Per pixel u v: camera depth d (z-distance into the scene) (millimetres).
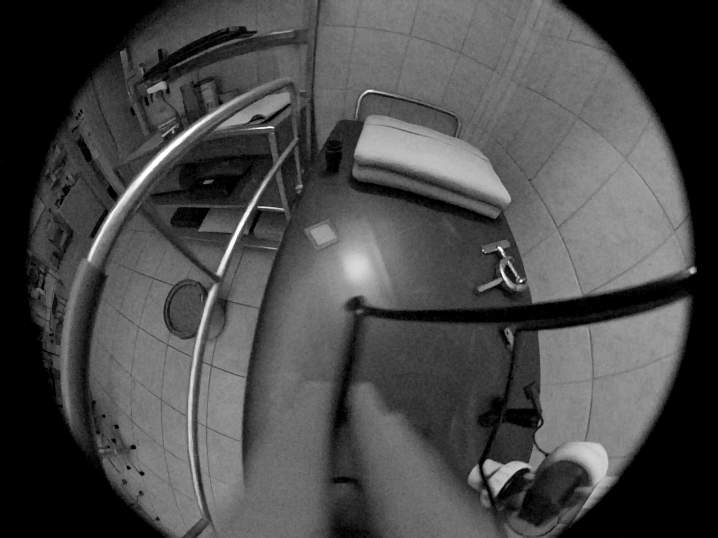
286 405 195
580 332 221
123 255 897
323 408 52
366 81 524
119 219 51
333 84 539
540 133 325
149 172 68
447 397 222
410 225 359
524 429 185
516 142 449
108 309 638
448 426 200
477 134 636
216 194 691
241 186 759
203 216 1020
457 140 450
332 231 322
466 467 159
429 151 364
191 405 122
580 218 247
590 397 125
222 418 651
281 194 646
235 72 408
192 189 662
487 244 364
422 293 297
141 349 656
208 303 183
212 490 329
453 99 531
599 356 146
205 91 387
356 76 505
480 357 254
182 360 741
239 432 637
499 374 242
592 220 209
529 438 172
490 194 347
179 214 969
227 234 1007
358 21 274
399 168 341
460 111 573
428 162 340
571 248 282
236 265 1091
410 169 339
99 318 549
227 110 124
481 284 306
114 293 724
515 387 231
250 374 205
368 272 299
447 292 303
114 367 463
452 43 301
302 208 344
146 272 911
